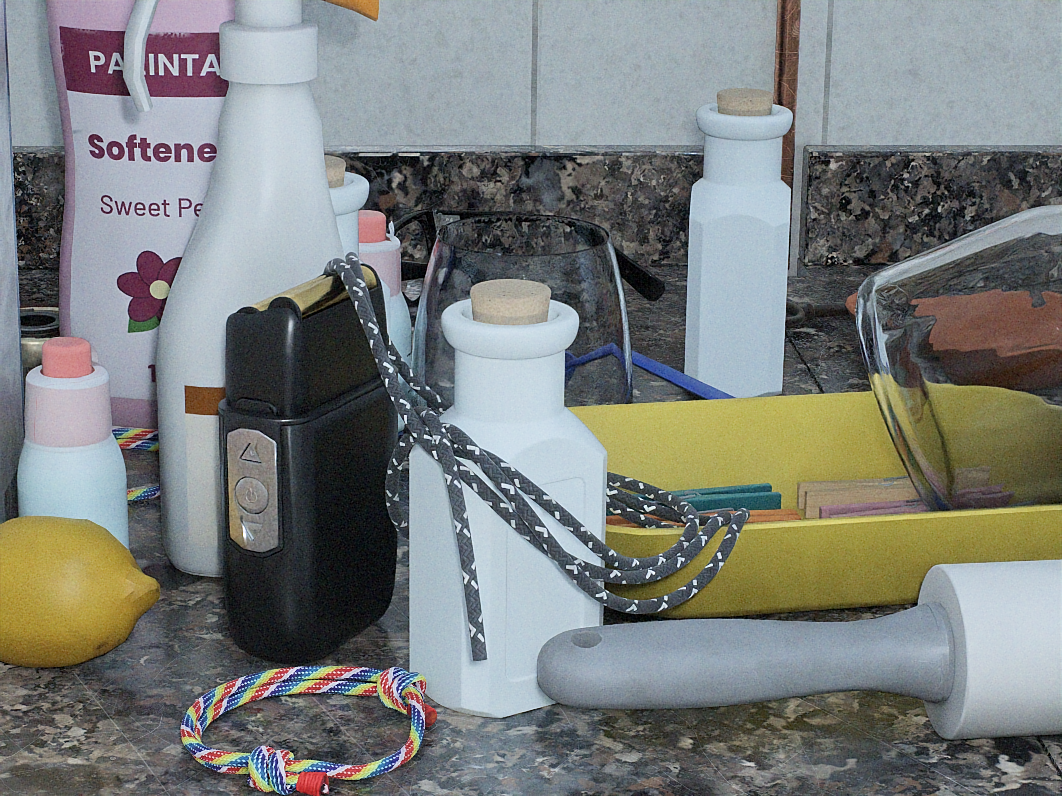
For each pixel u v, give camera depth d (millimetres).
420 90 1271
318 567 780
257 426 762
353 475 791
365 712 762
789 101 1254
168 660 797
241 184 829
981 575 736
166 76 967
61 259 1010
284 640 783
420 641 771
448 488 722
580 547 760
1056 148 1294
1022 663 724
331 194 897
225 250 831
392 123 1275
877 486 925
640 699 722
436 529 752
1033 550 839
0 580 765
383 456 807
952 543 829
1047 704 729
